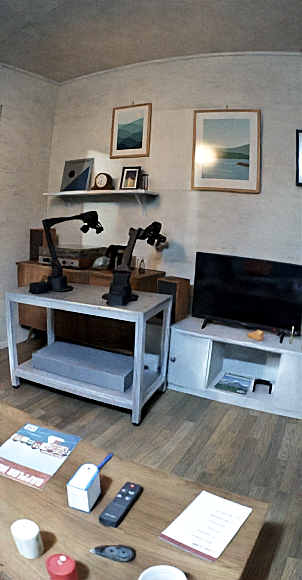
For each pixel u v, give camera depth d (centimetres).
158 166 251.9
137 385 183.8
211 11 148.2
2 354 273.9
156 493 83.4
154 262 268.5
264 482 141.5
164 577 51.1
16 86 239.1
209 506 77.4
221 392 219.2
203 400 223.2
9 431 104.8
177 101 233.6
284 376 195.5
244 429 188.6
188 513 75.0
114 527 69.8
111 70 250.7
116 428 186.4
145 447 170.4
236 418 200.9
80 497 73.1
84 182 279.5
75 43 198.4
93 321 252.5
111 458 97.7
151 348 235.7
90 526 69.4
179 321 239.8
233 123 216.7
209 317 229.8
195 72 221.3
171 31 180.7
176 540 65.7
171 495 82.8
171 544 65.2
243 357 244.6
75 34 183.6
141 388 186.2
